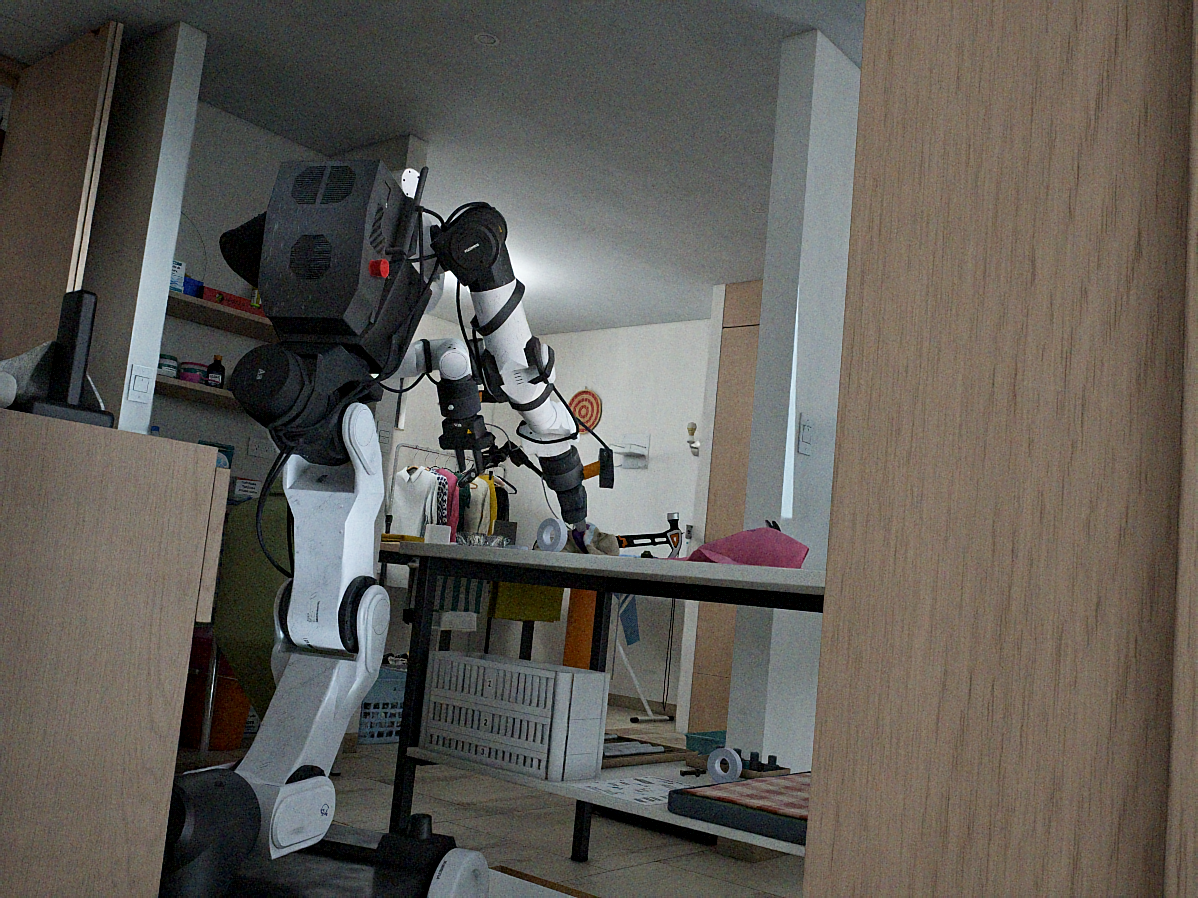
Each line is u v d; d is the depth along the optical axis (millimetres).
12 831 968
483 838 2969
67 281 3458
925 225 224
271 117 4319
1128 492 192
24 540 977
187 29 3612
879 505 221
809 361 3224
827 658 223
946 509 212
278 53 3764
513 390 2128
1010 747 198
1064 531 198
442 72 3792
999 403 209
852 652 220
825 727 221
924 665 210
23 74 3995
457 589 2622
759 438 3179
